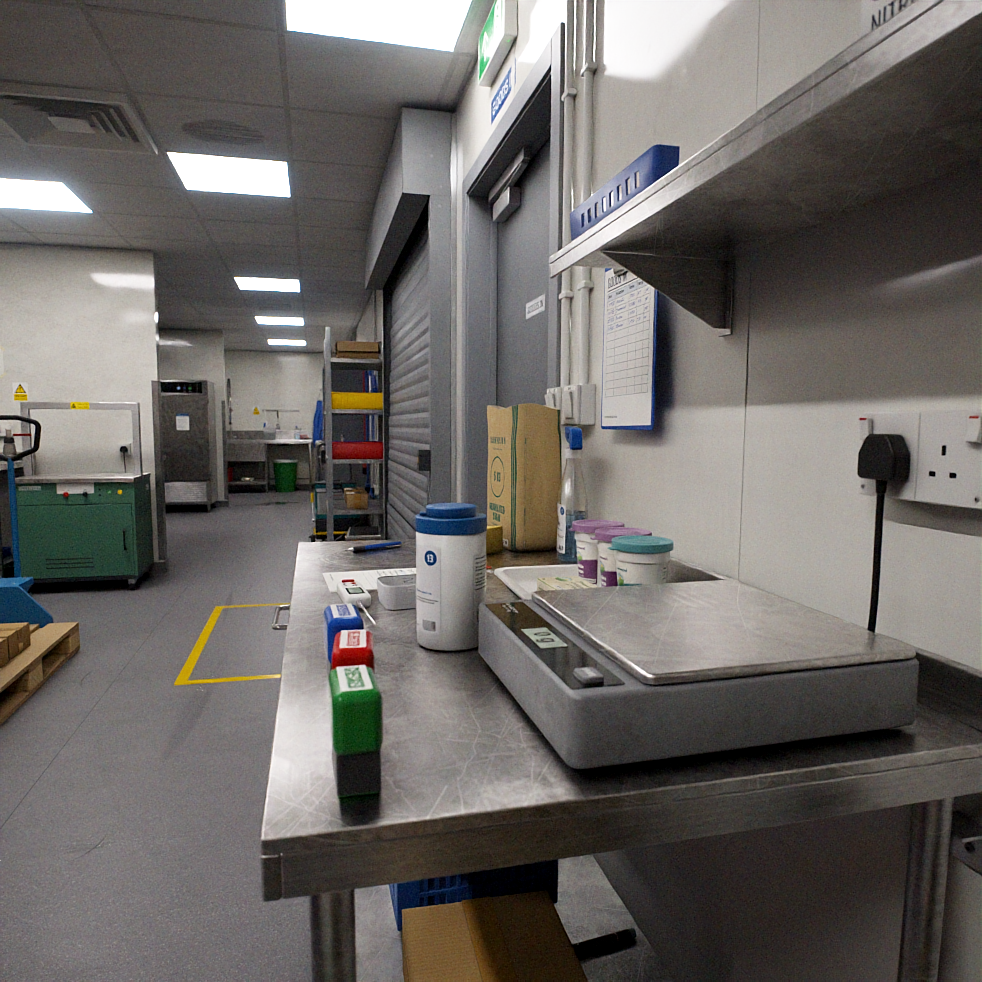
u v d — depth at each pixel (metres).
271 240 5.036
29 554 4.776
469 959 1.042
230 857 1.909
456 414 3.014
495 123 2.296
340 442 5.407
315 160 3.503
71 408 4.946
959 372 0.662
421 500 3.487
